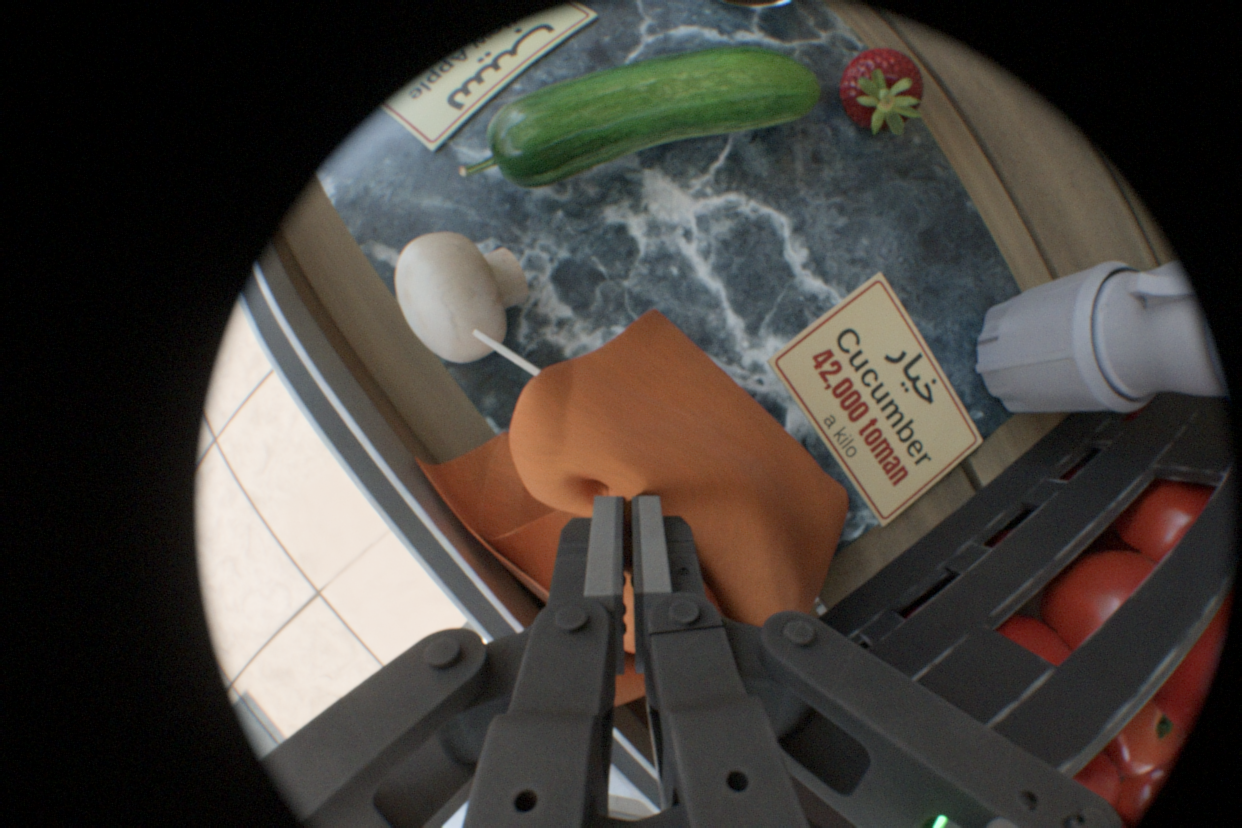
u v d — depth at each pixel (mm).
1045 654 152
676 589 88
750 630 81
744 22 179
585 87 148
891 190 203
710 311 200
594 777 53
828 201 199
